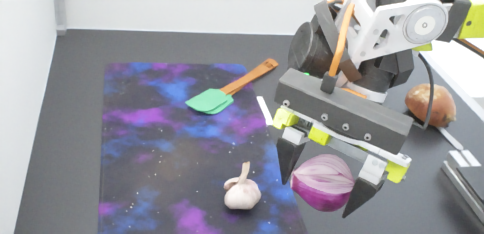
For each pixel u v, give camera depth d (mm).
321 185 571
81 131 800
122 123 829
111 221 659
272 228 688
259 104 934
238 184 691
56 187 696
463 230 738
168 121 851
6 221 588
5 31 596
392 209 754
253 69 1037
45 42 896
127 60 996
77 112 838
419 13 455
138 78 946
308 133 582
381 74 516
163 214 681
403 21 461
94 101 870
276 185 759
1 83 573
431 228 732
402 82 537
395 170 532
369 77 517
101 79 929
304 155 830
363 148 569
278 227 691
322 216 721
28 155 725
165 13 1096
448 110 916
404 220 738
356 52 478
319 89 434
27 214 650
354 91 515
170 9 1093
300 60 500
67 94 876
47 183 699
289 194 747
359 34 486
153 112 866
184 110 883
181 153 788
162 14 1096
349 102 425
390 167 534
